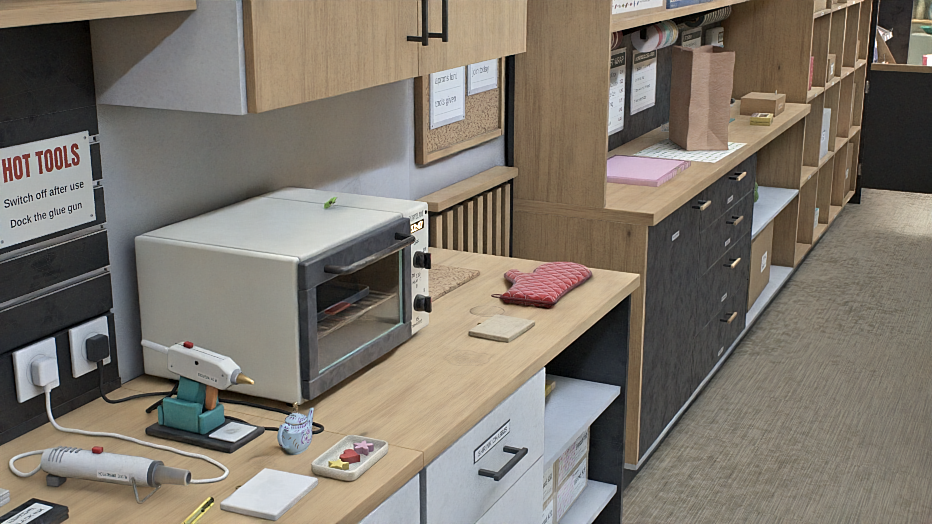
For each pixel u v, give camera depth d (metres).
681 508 3.546
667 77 4.823
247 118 2.334
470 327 2.390
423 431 1.897
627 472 3.665
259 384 1.976
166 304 2.025
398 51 2.198
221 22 1.797
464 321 2.427
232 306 1.961
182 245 1.978
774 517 3.493
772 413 4.240
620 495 2.904
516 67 3.420
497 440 2.086
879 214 7.179
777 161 5.540
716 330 4.315
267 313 1.932
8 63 1.768
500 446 2.107
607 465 2.900
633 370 3.490
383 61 2.153
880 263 6.133
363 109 2.730
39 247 1.882
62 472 1.686
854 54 6.629
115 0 1.666
